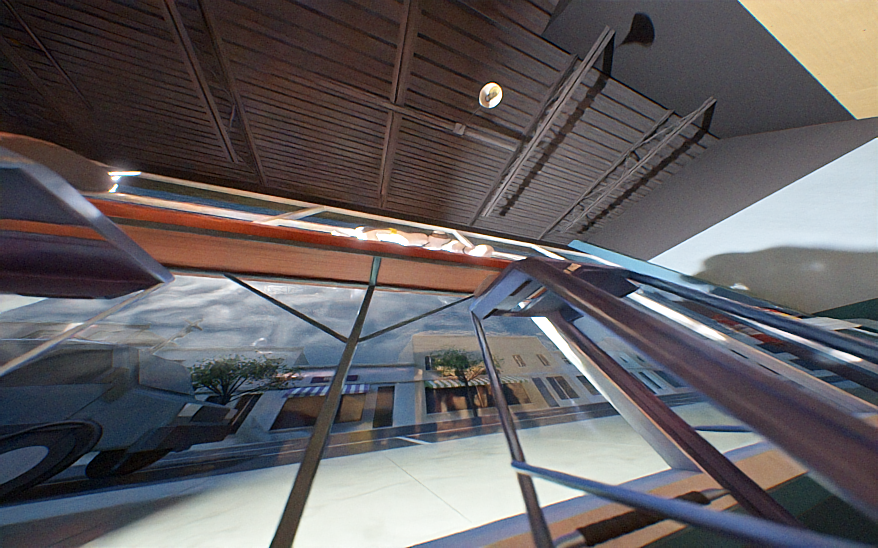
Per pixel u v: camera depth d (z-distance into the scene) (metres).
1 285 0.275
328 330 0.500
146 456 2.876
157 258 0.566
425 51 1.781
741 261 2.249
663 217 3.009
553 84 2.040
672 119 2.406
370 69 1.842
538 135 2.158
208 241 0.533
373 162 2.530
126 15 1.515
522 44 1.816
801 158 2.057
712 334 1.321
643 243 3.167
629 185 3.143
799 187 2.028
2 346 2.671
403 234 1.099
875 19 1.147
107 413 2.299
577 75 1.764
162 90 1.853
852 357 1.486
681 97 2.088
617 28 1.544
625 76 1.988
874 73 1.427
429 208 3.166
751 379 0.121
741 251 2.266
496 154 2.582
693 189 2.772
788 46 1.387
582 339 0.533
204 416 2.865
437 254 0.659
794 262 1.955
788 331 0.277
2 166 0.176
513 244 3.210
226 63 1.733
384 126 2.226
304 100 1.983
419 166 2.595
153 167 2.182
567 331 0.566
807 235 1.927
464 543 0.292
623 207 3.467
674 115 2.371
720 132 2.511
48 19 1.489
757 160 2.317
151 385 2.900
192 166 2.388
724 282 2.325
